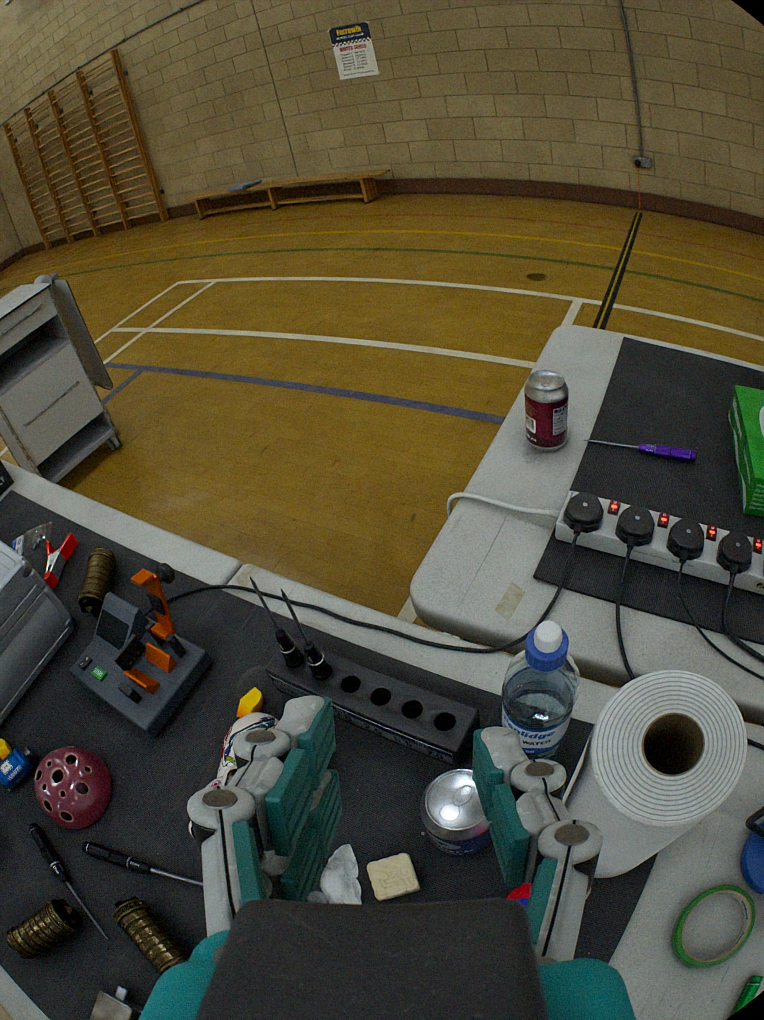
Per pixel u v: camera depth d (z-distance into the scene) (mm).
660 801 270
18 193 7569
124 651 650
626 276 2876
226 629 722
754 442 668
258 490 2095
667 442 804
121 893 472
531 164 4077
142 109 5357
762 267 2837
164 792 565
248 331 3128
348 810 523
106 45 4690
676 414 845
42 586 699
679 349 986
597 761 301
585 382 957
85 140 5946
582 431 865
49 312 1989
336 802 160
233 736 520
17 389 1990
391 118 4348
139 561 845
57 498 1029
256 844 106
